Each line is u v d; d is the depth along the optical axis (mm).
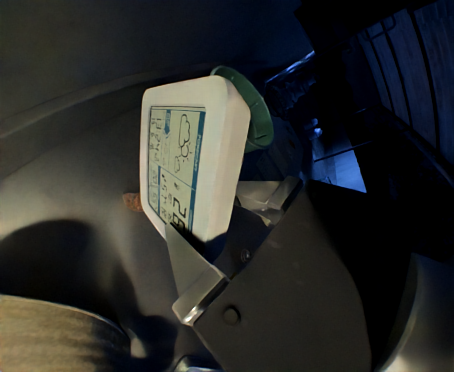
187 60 286
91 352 99
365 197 64
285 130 839
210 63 365
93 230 195
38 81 102
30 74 90
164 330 215
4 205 125
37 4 53
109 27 112
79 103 154
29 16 55
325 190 77
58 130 161
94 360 97
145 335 194
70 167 191
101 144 229
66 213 176
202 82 83
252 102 324
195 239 111
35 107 118
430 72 1443
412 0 180
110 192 224
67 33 87
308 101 7792
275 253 63
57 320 87
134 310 198
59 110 136
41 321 76
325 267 51
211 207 94
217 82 75
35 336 67
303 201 77
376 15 240
